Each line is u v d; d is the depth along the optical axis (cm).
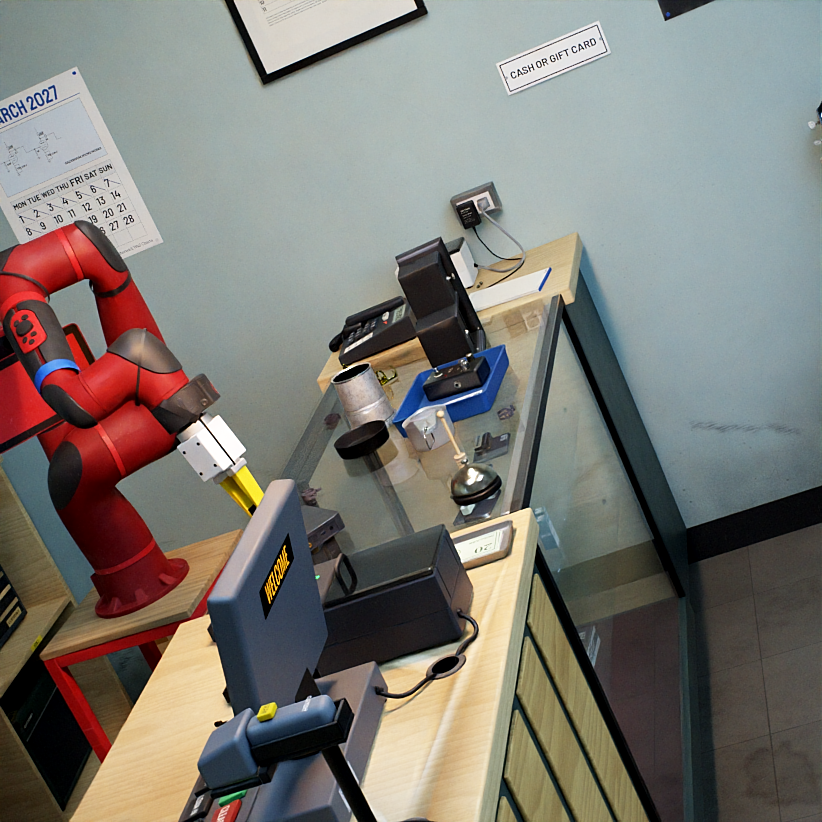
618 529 361.7
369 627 207.7
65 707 436.4
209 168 390.6
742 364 390.0
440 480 363.4
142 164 392.7
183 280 402.9
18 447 428.3
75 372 263.6
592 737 235.2
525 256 381.5
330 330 402.3
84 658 310.5
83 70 385.7
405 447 361.5
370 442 292.0
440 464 361.9
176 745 214.1
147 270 403.2
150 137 389.7
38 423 306.1
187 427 257.9
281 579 181.5
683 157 372.8
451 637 206.4
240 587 166.8
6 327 272.0
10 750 394.6
